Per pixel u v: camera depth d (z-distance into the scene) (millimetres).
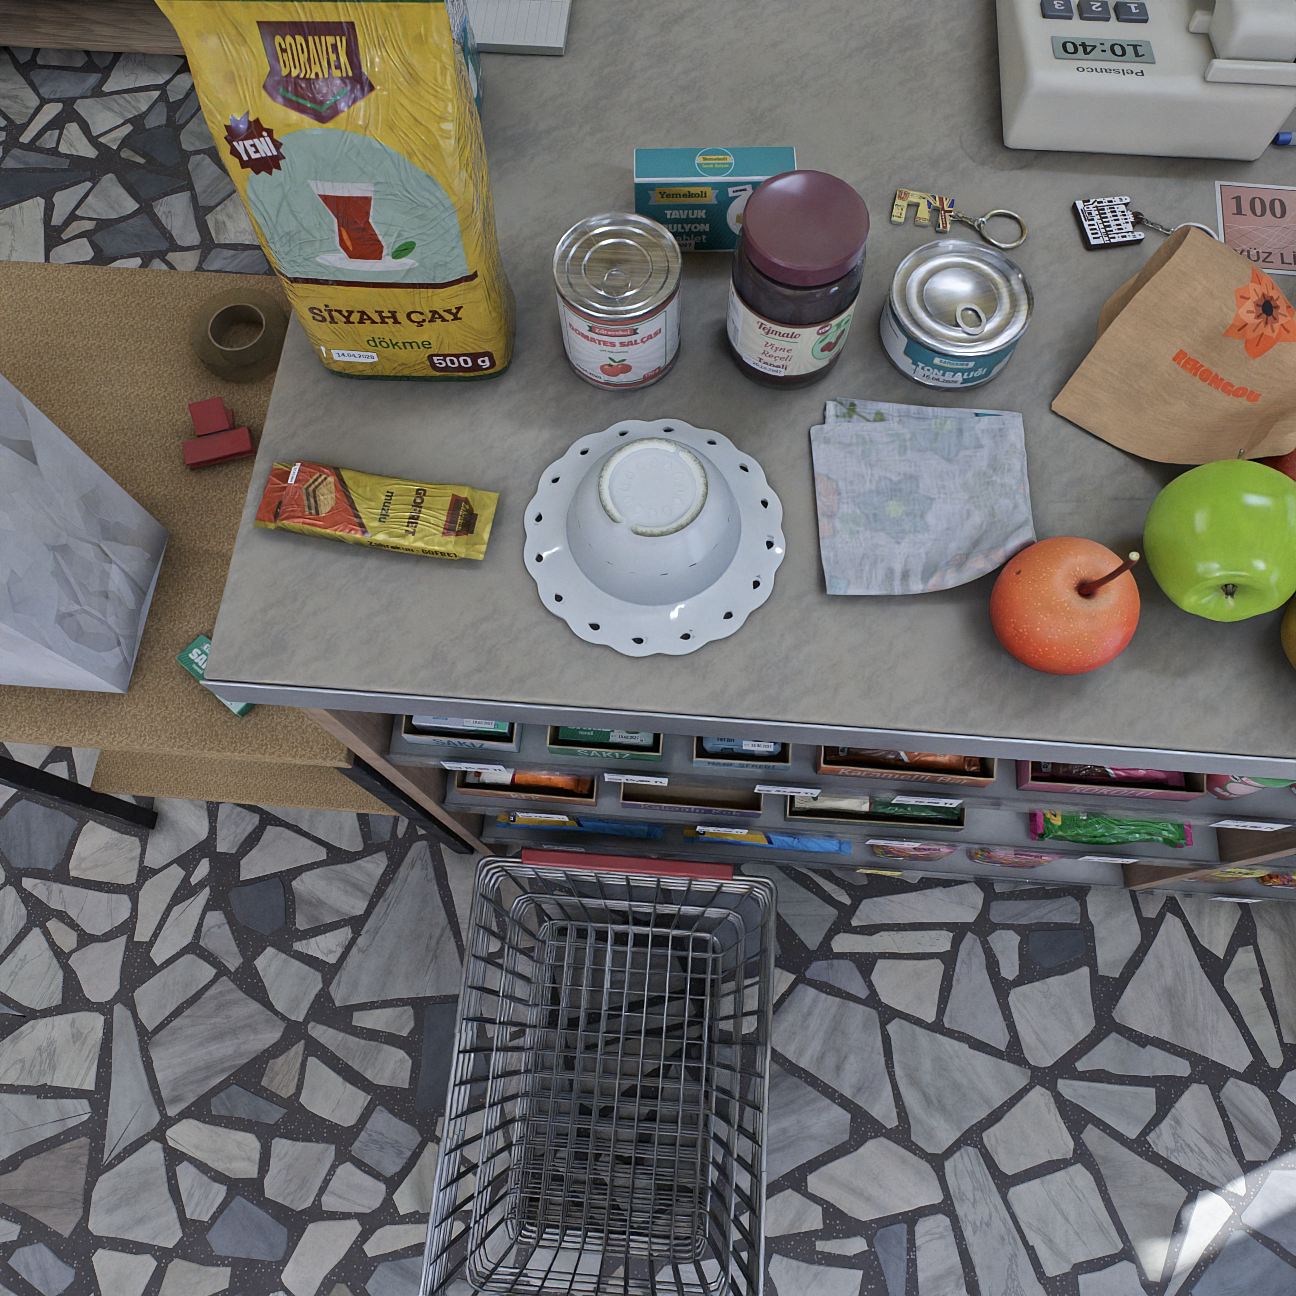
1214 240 558
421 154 447
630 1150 1214
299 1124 1289
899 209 649
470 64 644
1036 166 664
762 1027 1042
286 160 452
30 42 1856
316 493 567
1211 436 572
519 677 546
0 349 957
